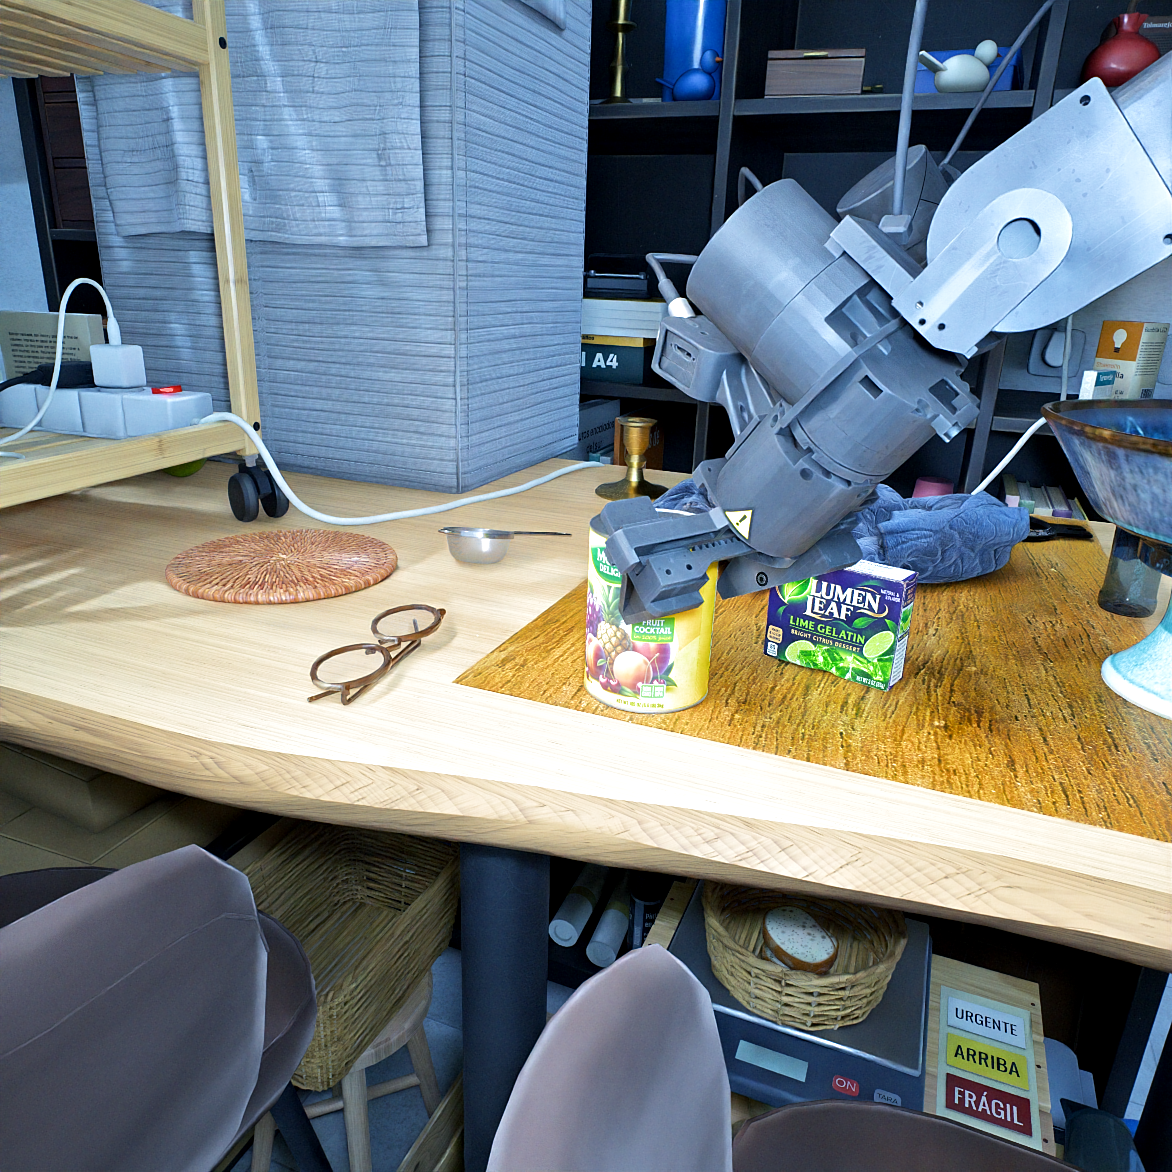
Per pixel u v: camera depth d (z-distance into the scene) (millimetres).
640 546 388
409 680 538
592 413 1448
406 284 928
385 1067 1504
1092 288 290
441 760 452
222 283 791
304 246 963
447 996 1655
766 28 1190
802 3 1345
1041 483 1415
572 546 814
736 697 529
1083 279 291
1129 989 1263
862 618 538
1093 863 390
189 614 625
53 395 824
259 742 462
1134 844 404
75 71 778
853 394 338
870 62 1334
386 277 935
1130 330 1223
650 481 1085
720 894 930
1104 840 406
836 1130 600
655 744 475
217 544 753
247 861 1199
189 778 460
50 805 1064
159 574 702
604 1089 346
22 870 1036
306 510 829
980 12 1265
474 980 589
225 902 514
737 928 933
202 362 1062
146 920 449
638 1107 372
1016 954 1429
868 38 1326
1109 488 496
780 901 967
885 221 362
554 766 450
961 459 1449
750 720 502
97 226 1065
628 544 385
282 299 994
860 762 462
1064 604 708
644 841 413
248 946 551
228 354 812
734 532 410
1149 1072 1550
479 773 441
